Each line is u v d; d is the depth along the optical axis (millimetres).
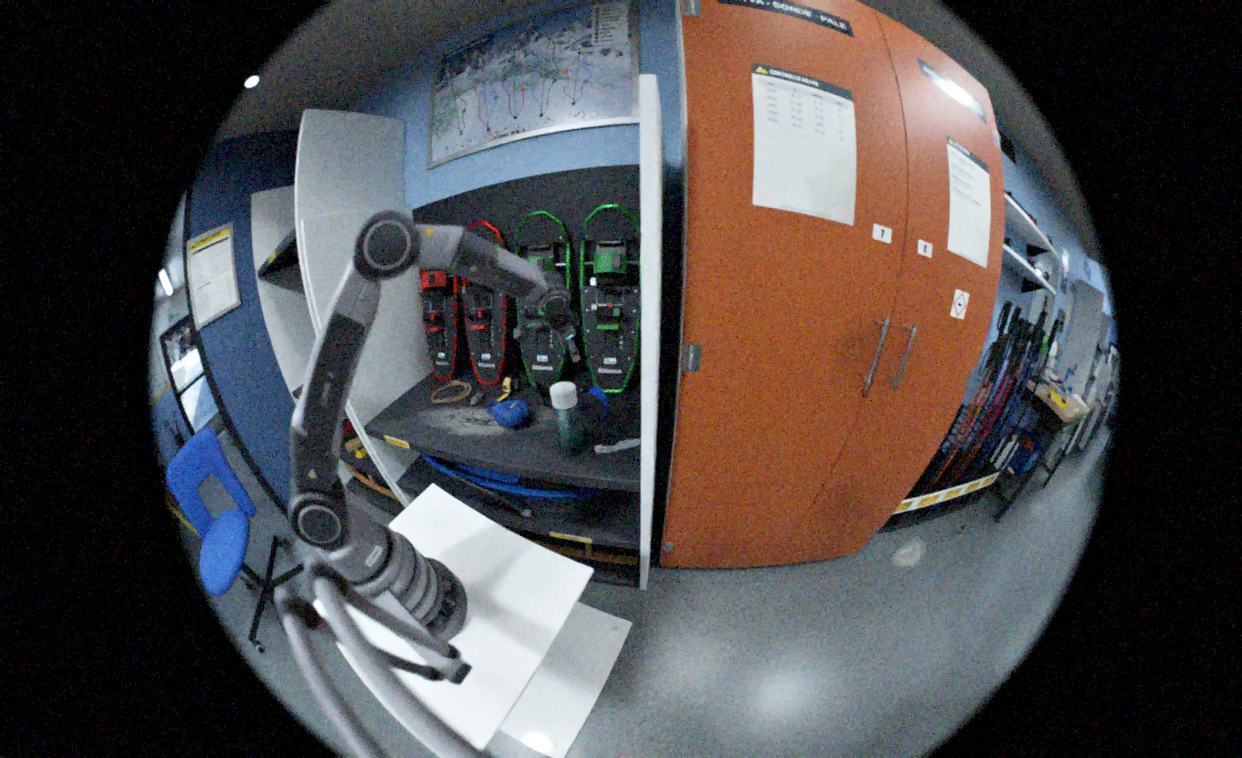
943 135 217
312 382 181
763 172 384
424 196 849
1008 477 707
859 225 390
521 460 686
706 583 968
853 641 572
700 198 426
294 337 842
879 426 582
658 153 343
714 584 959
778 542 855
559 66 586
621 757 322
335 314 192
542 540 1114
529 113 684
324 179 431
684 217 512
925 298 416
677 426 652
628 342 939
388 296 852
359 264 198
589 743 370
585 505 900
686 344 554
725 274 483
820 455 646
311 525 165
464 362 1193
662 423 1214
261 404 627
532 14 436
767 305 497
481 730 158
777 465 676
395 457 911
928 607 526
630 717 476
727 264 474
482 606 392
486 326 959
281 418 767
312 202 422
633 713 491
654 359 477
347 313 205
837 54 214
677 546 910
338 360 206
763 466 682
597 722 453
